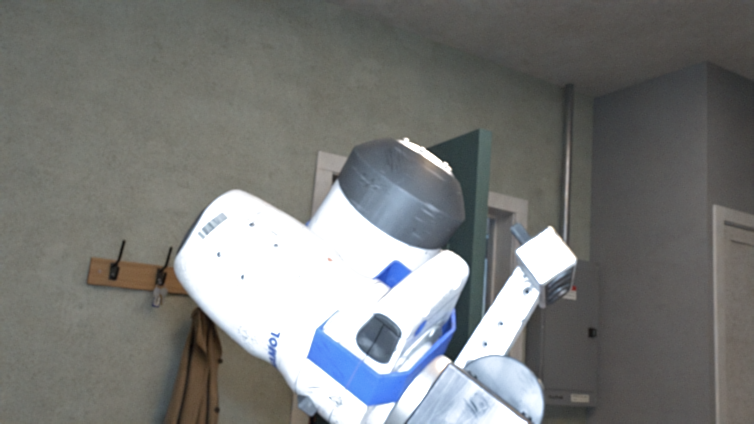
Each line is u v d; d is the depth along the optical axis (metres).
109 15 2.347
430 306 0.369
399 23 2.934
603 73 3.271
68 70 2.259
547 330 3.088
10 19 2.189
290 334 0.412
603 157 3.454
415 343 0.398
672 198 3.081
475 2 2.711
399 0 2.743
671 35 2.856
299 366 0.408
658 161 3.176
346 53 2.823
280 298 0.416
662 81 3.233
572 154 3.450
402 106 2.939
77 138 2.247
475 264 1.891
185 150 2.427
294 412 2.507
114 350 2.230
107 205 2.270
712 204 2.957
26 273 2.126
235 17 2.586
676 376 2.923
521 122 3.293
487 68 3.219
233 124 2.531
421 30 2.981
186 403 2.184
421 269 0.381
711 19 2.707
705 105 3.022
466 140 2.006
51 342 2.140
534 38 2.972
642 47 2.980
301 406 0.413
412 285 0.369
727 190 3.024
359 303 0.411
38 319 2.129
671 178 3.103
